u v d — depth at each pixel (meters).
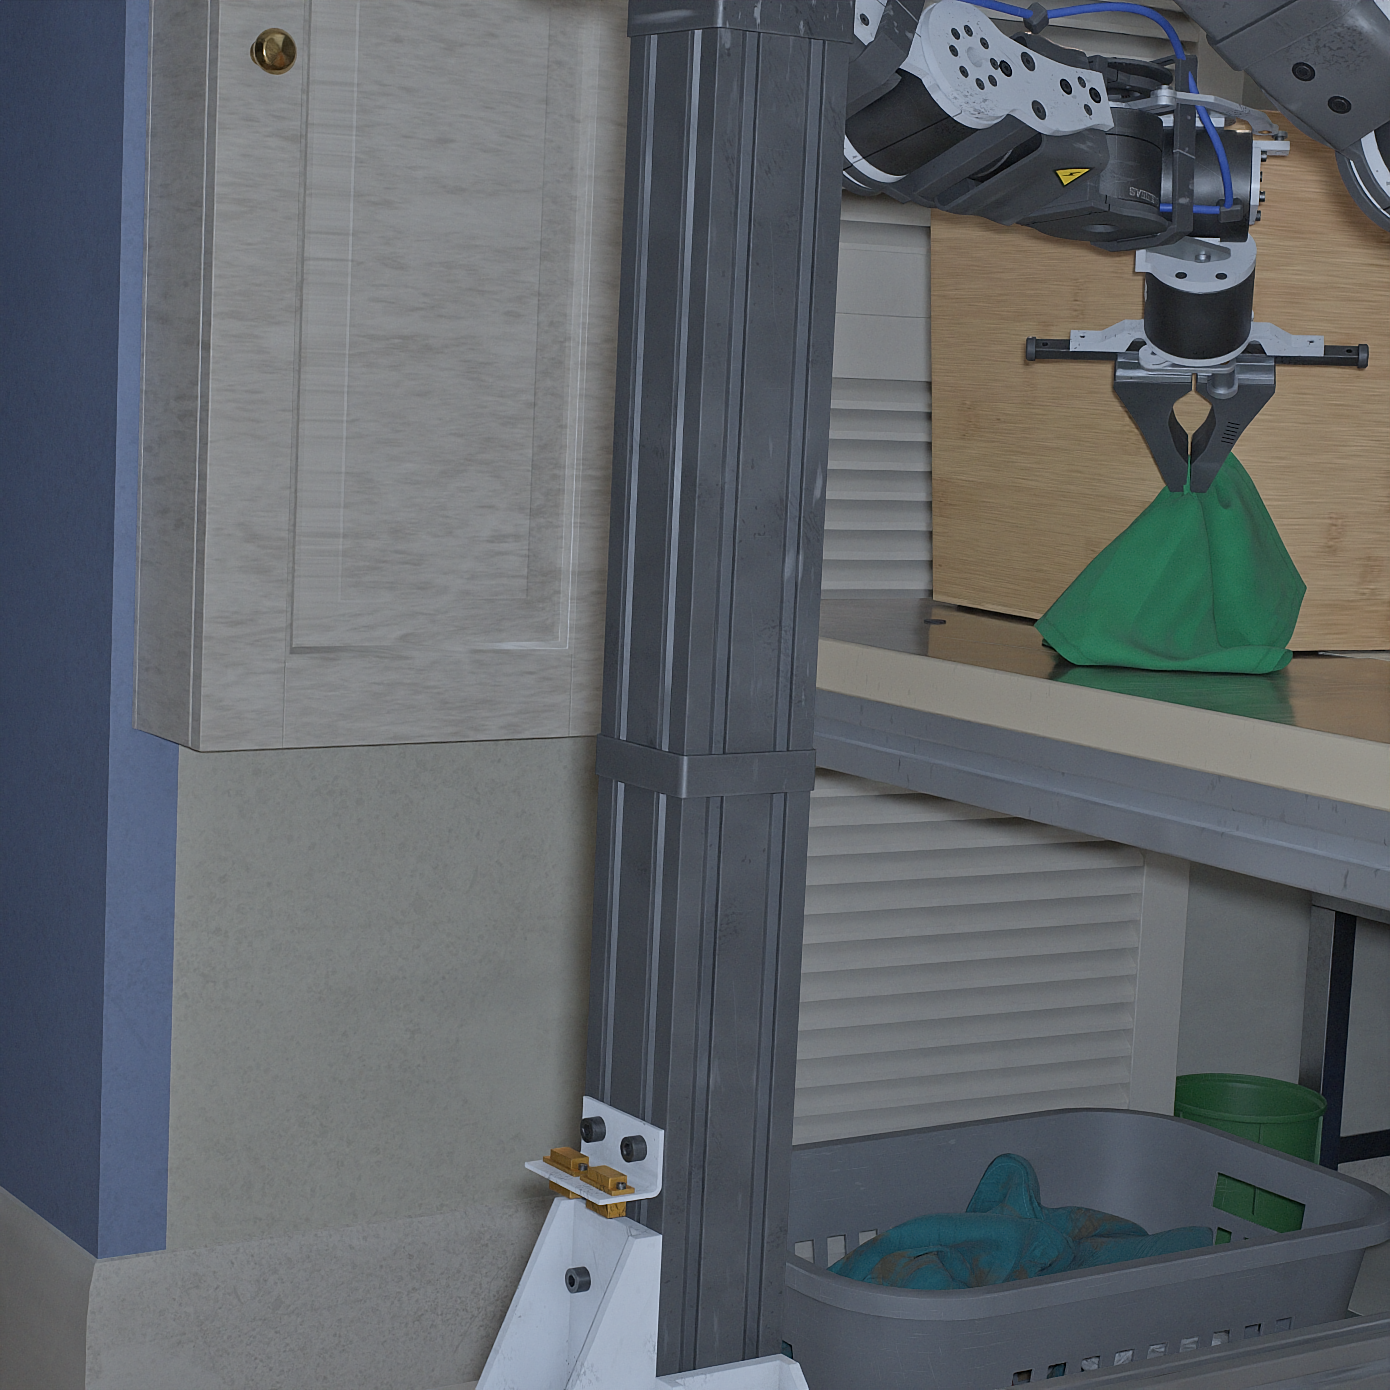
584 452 2.391
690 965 1.115
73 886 2.414
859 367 2.502
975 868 2.635
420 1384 2.563
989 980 2.659
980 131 1.344
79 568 2.383
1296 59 0.995
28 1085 2.514
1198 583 1.598
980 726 1.557
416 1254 2.546
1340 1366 2.194
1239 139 1.455
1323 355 1.540
